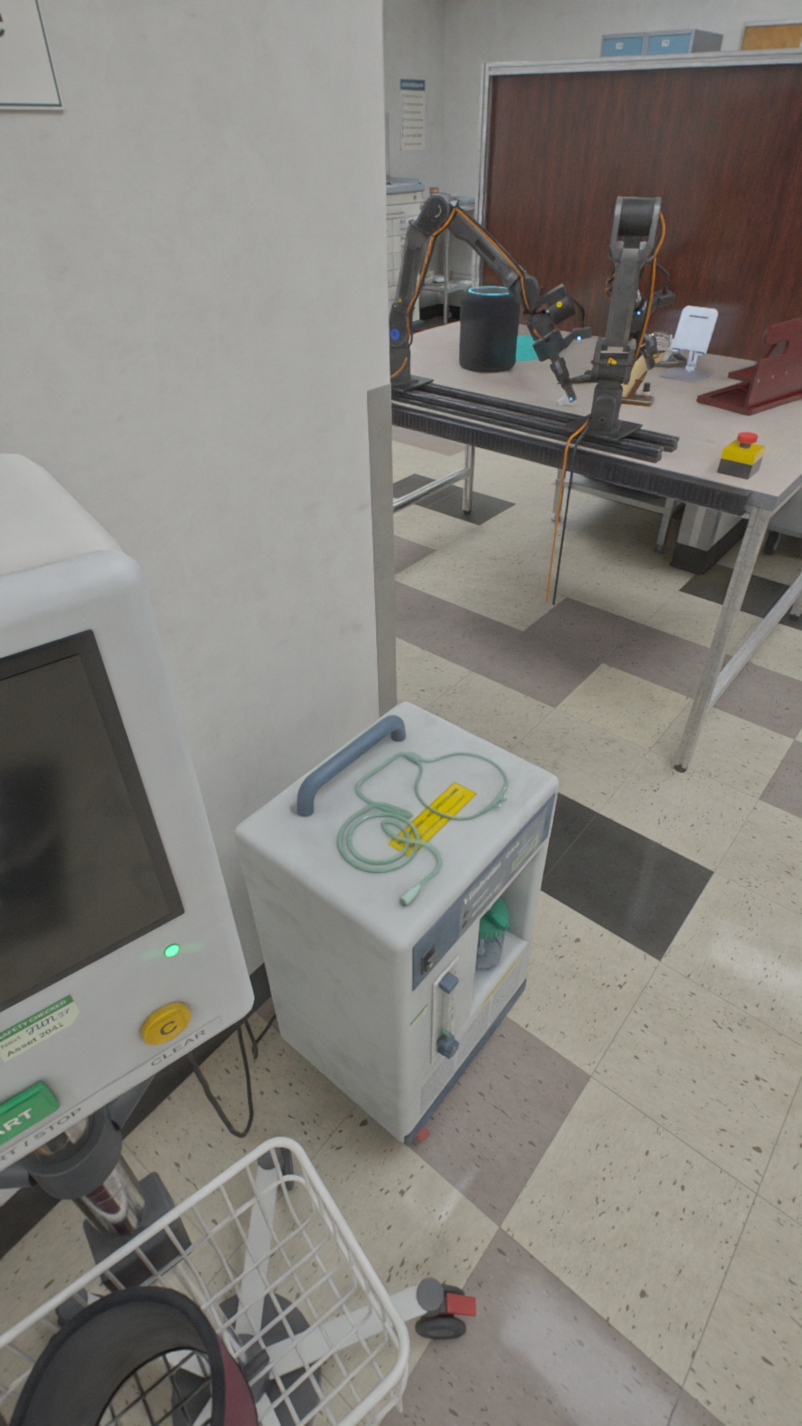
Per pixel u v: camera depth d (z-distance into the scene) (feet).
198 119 2.297
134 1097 1.586
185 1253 1.890
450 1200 3.915
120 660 0.738
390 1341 3.462
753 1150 4.106
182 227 2.392
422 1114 3.891
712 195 7.077
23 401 2.224
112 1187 1.602
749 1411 3.274
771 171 6.707
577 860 5.722
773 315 7.248
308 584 3.567
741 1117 4.242
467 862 3.043
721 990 4.864
